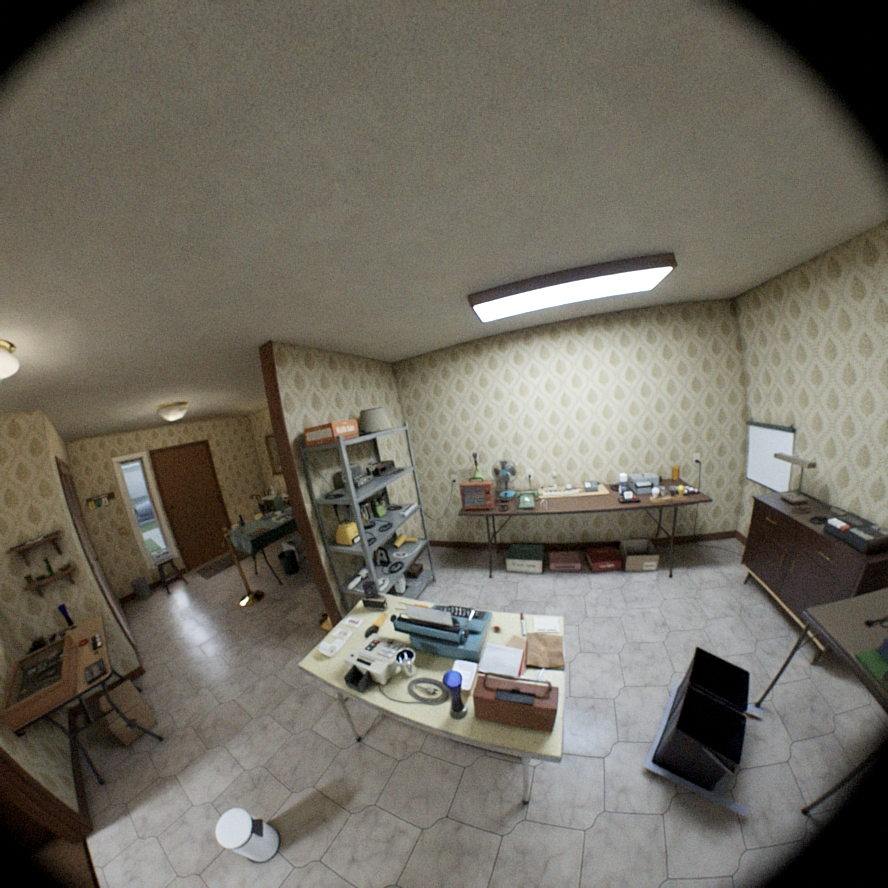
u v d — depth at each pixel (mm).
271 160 388
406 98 299
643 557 1785
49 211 196
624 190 535
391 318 1644
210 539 3714
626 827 335
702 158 306
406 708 685
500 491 2713
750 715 439
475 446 2774
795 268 605
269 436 4385
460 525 3052
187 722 995
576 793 550
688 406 1722
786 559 753
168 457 3256
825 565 472
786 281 712
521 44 171
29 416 907
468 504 2375
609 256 987
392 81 258
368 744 991
